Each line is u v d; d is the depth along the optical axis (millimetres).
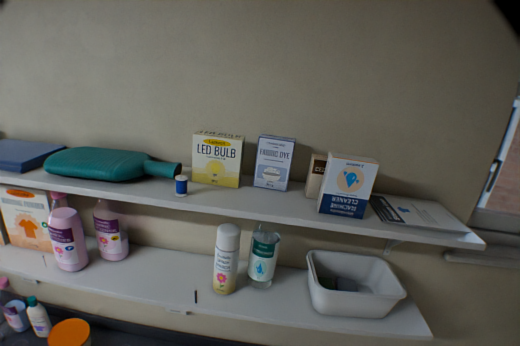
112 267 808
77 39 667
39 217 768
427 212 660
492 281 867
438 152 708
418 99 659
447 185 744
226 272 725
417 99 659
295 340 1057
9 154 656
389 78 647
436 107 662
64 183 603
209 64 673
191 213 858
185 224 877
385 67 637
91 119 758
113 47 671
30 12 639
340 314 728
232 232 686
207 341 1082
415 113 674
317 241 859
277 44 640
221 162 662
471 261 806
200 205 583
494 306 913
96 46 673
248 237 876
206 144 648
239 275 843
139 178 675
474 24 566
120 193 590
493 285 873
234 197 635
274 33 631
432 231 588
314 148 738
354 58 637
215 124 735
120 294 719
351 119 697
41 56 691
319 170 645
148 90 712
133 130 762
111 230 780
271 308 738
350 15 598
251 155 762
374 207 664
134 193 597
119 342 1069
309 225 579
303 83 672
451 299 912
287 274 873
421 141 702
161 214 869
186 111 727
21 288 1101
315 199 677
